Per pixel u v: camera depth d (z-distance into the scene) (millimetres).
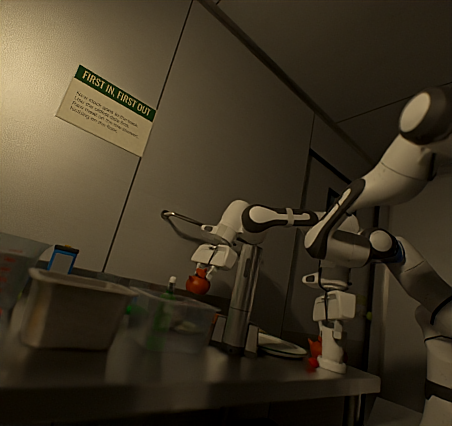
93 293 433
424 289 842
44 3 879
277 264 1469
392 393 1980
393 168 600
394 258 887
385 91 1547
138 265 1003
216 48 1315
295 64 1512
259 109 1471
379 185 623
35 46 855
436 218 2131
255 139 1435
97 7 981
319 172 1847
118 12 1028
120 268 963
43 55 866
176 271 1096
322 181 1862
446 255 2005
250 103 1432
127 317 775
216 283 1213
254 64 1473
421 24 1169
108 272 937
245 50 1438
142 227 1023
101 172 947
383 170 621
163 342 594
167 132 1117
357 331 2004
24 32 840
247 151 1392
